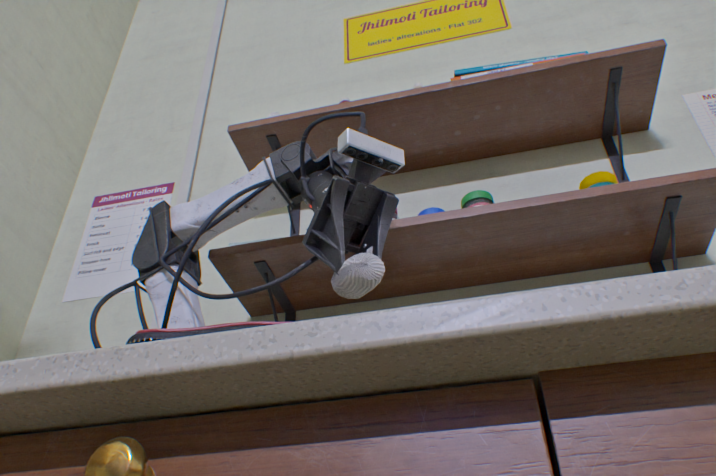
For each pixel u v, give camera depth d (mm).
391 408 324
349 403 332
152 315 1199
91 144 1585
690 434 283
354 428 323
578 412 301
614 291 282
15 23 1374
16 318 1238
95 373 323
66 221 1427
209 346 316
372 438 317
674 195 880
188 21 1842
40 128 1404
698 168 1103
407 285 1059
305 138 836
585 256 998
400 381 325
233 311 1158
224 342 316
